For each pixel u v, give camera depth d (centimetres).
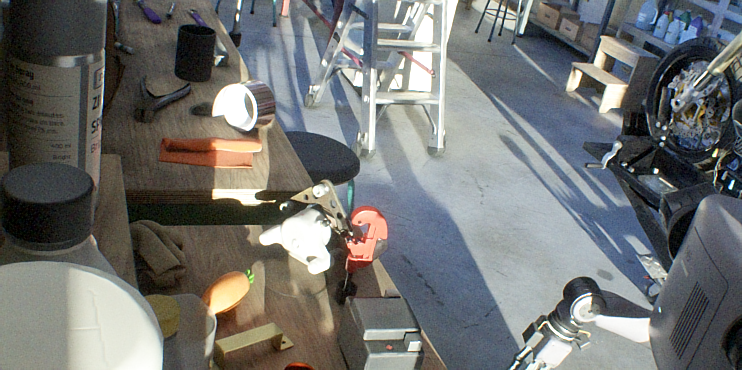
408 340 83.9
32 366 15.1
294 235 103.7
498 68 550.8
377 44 343.9
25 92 44.1
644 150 314.5
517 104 481.6
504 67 557.1
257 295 99.1
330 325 96.7
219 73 166.4
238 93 142.5
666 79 325.9
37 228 26.2
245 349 88.9
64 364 15.4
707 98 311.9
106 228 49.3
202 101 149.9
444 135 373.9
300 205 109.4
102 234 48.5
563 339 133.9
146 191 114.3
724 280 97.3
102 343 16.3
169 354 56.3
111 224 49.8
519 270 290.5
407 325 85.8
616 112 514.7
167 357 56.1
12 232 26.4
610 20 630.5
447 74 508.7
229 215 121.9
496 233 314.4
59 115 45.0
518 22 664.1
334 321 97.6
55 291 17.5
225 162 127.4
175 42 179.7
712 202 110.0
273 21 524.2
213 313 90.3
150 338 16.9
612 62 540.0
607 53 521.8
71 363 15.5
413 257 282.7
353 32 423.9
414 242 293.1
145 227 97.6
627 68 549.2
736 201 111.7
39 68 43.3
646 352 256.9
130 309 17.5
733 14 456.2
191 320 91.5
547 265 298.7
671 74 324.1
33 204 25.7
